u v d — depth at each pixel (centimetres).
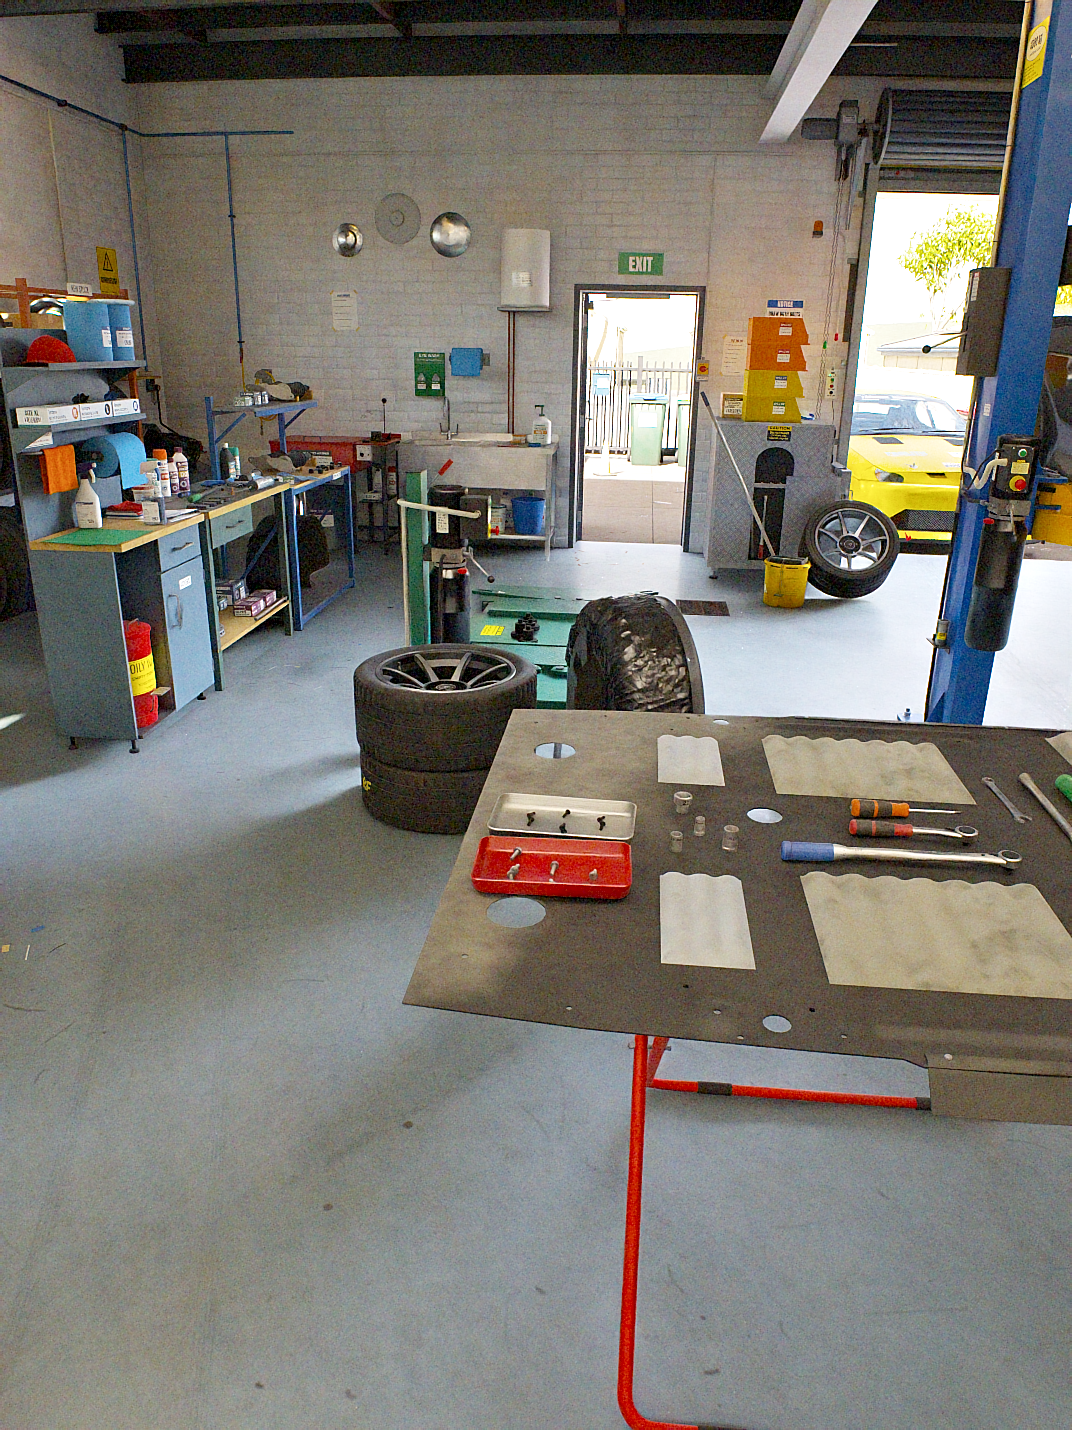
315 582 686.0
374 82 747.8
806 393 795.3
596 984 121.3
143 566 419.0
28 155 638.1
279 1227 192.5
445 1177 205.5
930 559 844.2
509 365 809.0
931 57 691.1
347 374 826.8
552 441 824.6
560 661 505.0
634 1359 167.9
